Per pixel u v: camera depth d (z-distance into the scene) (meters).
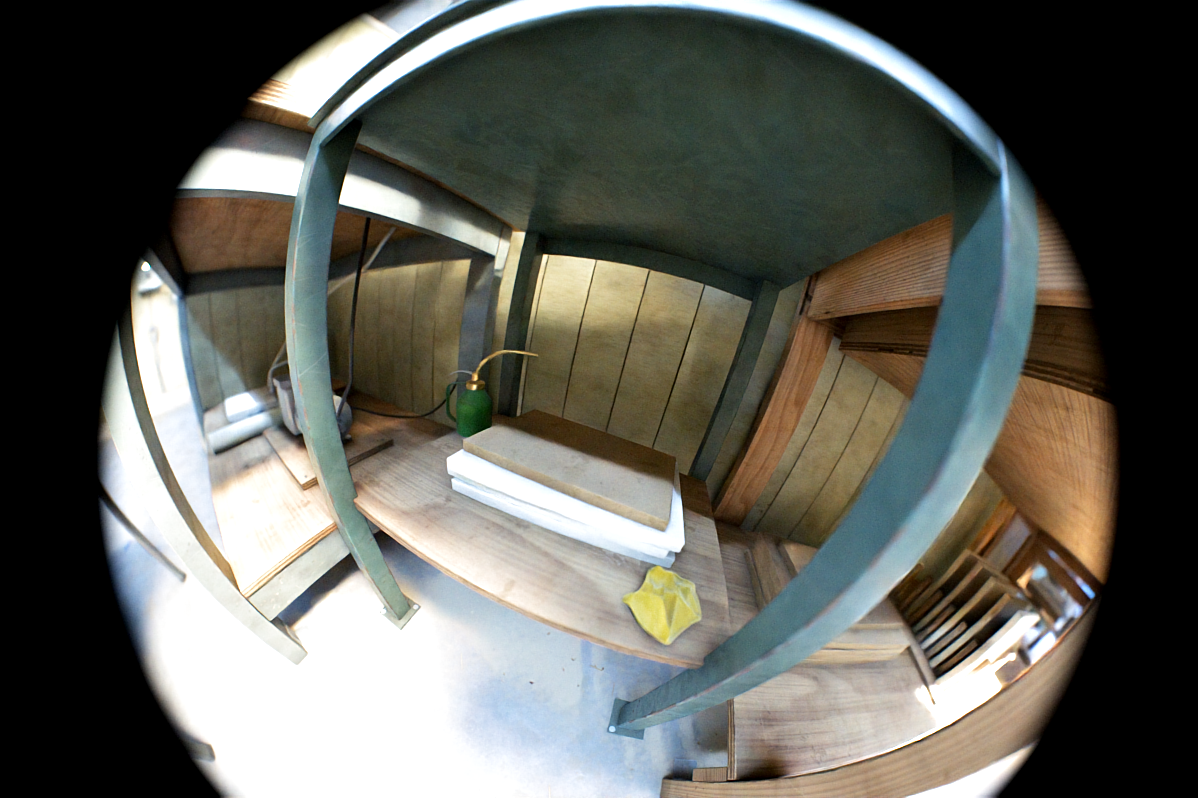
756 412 0.568
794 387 0.436
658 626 0.217
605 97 0.075
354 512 0.245
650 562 0.306
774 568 0.382
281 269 0.373
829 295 0.291
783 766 0.136
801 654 0.119
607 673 0.407
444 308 0.631
